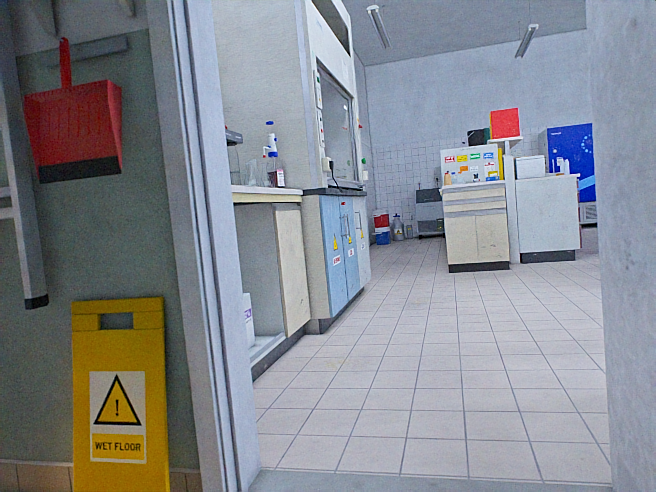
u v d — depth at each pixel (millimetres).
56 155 1181
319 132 2830
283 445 1559
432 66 9858
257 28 2848
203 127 1208
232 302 1319
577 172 8540
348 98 4038
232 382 1259
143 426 1206
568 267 4549
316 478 1348
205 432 1209
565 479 1235
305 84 2808
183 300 1189
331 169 2867
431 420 1639
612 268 917
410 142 10106
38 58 1256
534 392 1789
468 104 9755
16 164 1192
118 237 1246
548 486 1213
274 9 2812
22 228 1195
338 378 2133
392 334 2778
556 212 4933
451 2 7329
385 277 5001
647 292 756
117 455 1219
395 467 1366
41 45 1250
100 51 1189
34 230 1229
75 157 1166
